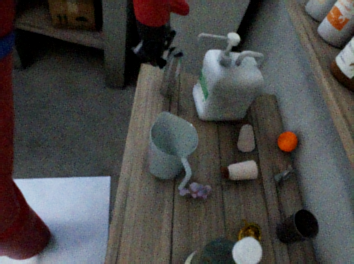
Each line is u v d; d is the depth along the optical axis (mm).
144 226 592
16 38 1383
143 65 889
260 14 1399
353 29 579
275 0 1239
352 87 507
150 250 568
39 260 568
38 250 561
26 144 1287
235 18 1345
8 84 222
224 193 728
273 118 1009
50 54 1657
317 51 562
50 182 666
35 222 492
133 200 616
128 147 690
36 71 1546
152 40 539
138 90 817
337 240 666
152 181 662
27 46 1514
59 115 1445
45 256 576
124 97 1698
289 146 868
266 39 1276
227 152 818
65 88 1559
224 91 739
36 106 1421
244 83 738
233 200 726
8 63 209
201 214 665
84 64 1721
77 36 1414
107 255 530
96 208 675
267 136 936
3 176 294
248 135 816
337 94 485
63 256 589
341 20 564
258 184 794
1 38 185
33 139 1314
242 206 727
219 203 704
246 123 874
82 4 1339
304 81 912
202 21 1343
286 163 896
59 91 1531
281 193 811
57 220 624
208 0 1250
